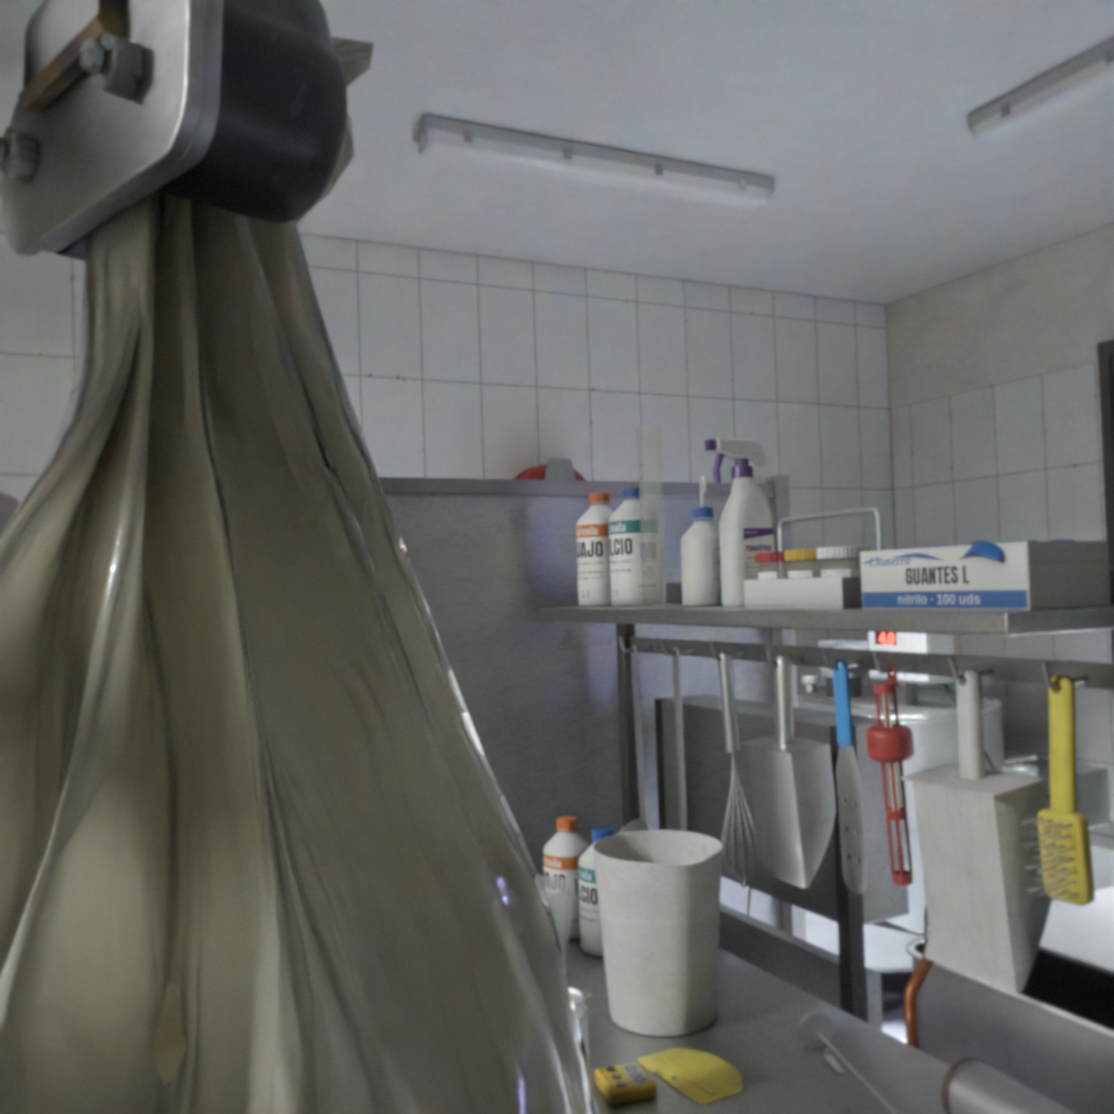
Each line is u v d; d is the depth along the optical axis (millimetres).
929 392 4862
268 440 199
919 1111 1274
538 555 2143
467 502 2078
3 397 3384
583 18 2448
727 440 1567
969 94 2900
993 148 3274
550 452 4258
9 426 3388
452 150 2954
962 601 1126
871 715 3649
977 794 1203
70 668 178
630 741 2084
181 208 188
